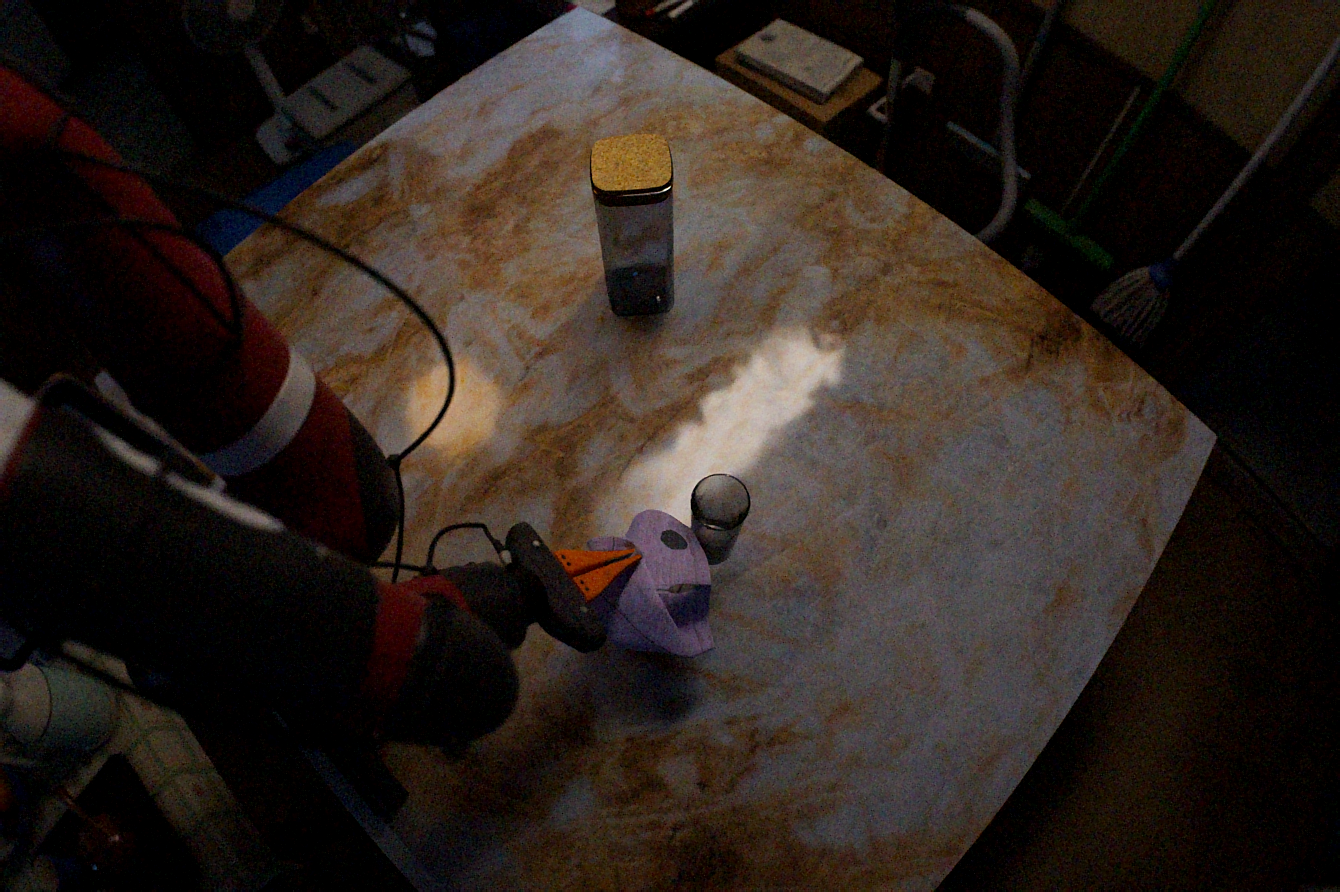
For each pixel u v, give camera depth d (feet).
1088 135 4.730
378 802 2.467
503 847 2.510
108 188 0.961
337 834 4.478
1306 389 6.307
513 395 3.269
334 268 3.627
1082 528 2.893
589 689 2.749
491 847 2.511
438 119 4.046
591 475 3.101
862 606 2.826
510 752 2.659
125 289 1.058
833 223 3.588
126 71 9.625
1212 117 3.741
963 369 3.227
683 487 3.062
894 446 3.091
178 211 7.978
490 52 6.817
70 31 9.861
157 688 1.527
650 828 2.525
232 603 0.884
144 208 1.045
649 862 2.473
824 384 3.224
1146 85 3.991
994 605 2.790
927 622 2.783
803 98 5.670
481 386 3.295
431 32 8.188
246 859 3.021
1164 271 4.799
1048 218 5.421
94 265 1.001
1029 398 3.154
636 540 2.428
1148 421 3.078
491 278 3.535
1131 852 4.705
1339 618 5.253
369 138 7.393
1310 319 6.682
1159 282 4.850
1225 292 4.615
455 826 2.545
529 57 4.241
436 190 3.802
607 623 2.376
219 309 1.240
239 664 0.902
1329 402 6.225
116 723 3.225
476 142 3.939
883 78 5.897
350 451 1.647
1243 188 3.898
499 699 1.297
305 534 1.608
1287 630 5.294
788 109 5.755
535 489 3.087
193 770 3.282
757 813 2.529
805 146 3.816
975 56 5.003
